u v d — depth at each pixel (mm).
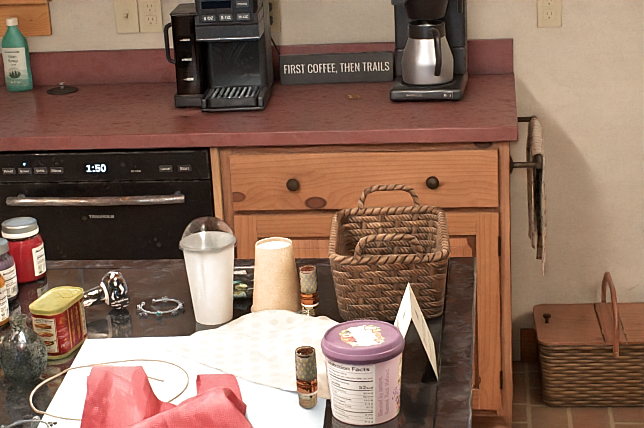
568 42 3974
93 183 3610
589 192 4104
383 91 3863
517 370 4227
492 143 3476
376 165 3509
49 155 3595
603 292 4144
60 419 1924
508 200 3516
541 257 3785
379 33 4030
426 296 2186
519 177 4115
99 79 4152
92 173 3596
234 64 3808
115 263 2549
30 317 2312
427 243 2409
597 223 4130
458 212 3531
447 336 2143
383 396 1857
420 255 2155
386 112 3625
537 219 3842
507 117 3506
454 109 3617
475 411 3709
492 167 3474
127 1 4082
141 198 3548
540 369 4016
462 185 3498
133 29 4107
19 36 4063
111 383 1820
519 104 4047
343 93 3865
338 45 4034
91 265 2546
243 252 3625
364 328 1902
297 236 3593
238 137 3507
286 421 1881
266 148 3549
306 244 3602
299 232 3589
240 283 2402
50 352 2131
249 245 3617
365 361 1827
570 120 4044
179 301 2334
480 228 3528
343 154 3510
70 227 3656
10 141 3583
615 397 3941
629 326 3973
